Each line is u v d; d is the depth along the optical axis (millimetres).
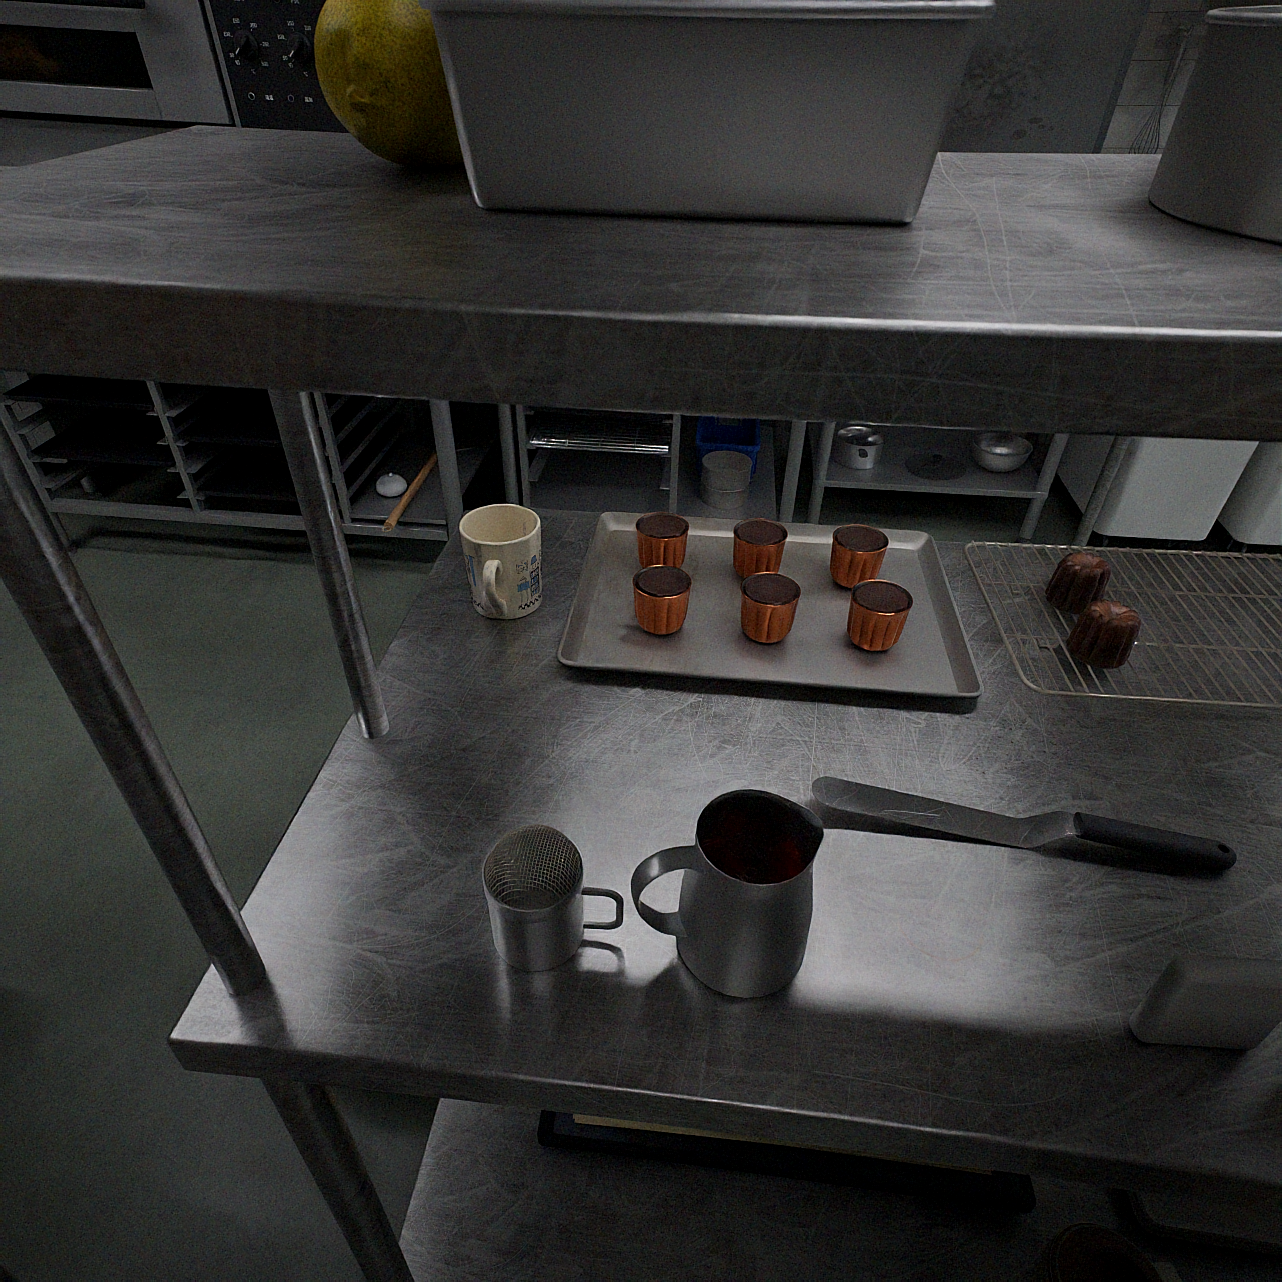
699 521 1011
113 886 1606
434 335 241
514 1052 517
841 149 299
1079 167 415
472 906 598
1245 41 291
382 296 238
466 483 2471
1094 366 227
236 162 396
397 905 598
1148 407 232
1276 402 228
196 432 2291
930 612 889
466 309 236
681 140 302
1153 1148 483
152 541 2586
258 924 586
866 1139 501
